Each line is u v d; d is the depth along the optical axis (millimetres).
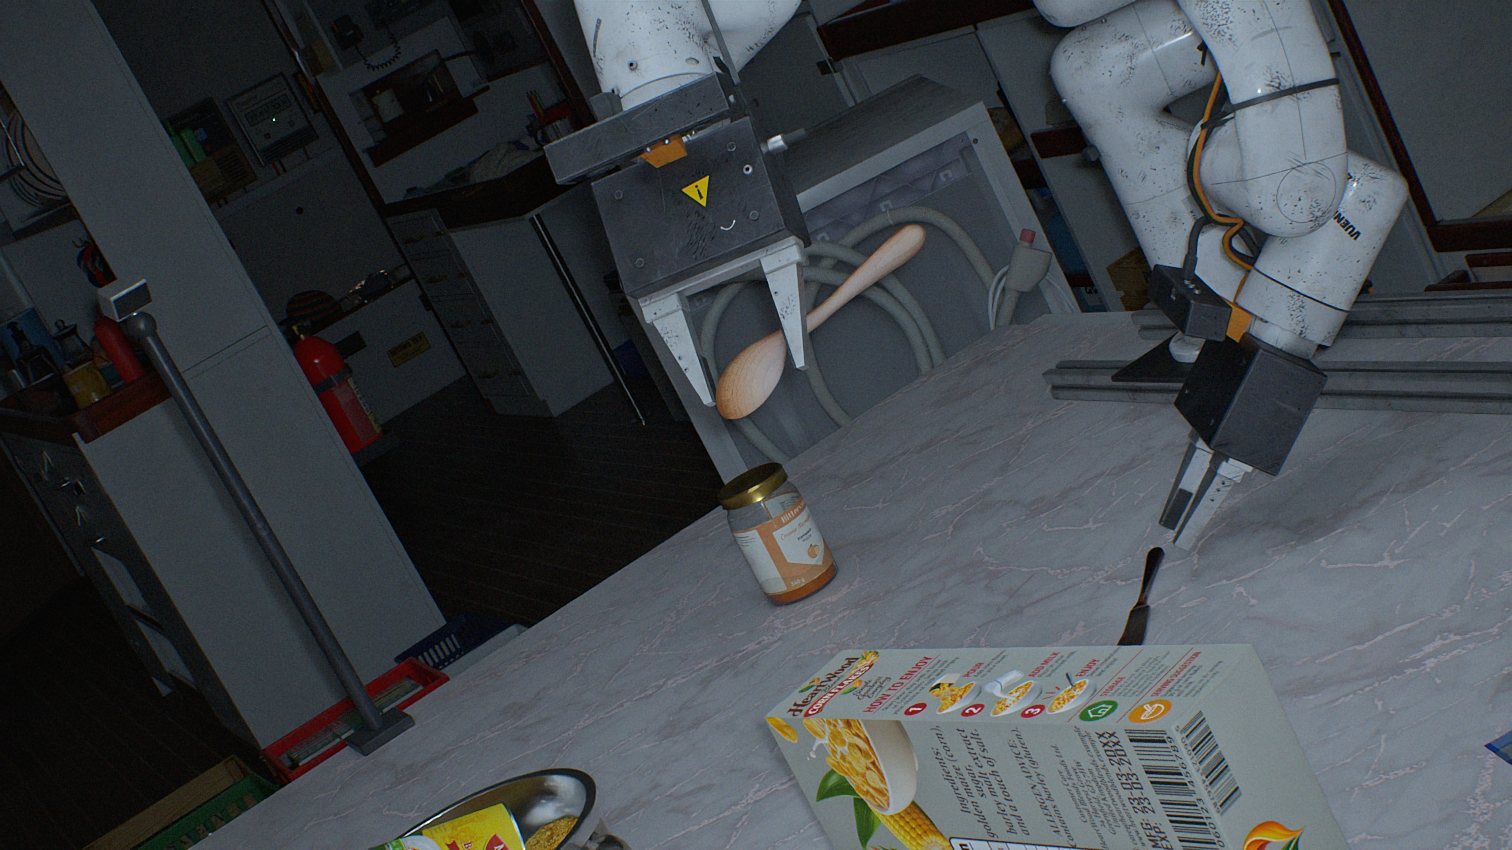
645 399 6817
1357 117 3562
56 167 4729
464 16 7295
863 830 1280
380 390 8631
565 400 7223
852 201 3340
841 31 4752
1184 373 1990
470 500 6672
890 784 1235
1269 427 1582
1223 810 1056
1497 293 1821
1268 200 1497
